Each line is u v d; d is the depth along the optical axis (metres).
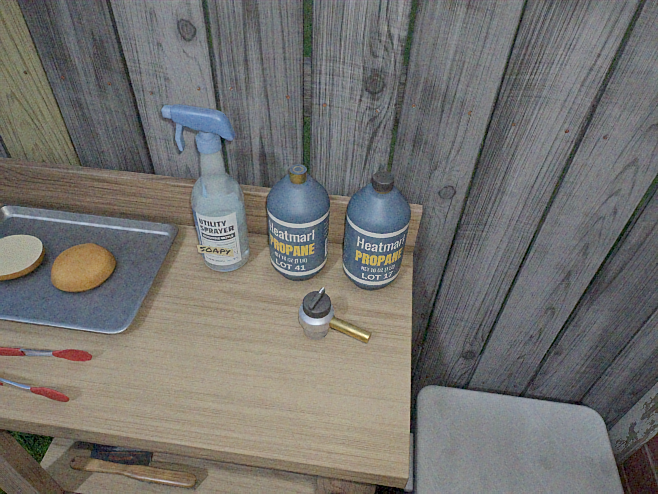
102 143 0.870
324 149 0.817
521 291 0.995
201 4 0.680
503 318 1.061
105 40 0.733
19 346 0.734
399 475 0.623
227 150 0.844
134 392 0.689
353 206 0.736
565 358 1.127
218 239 0.788
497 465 1.044
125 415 0.665
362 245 0.749
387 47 0.685
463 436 1.085
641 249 0.875
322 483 0.754
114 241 0.891
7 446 0.885
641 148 0.742
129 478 1.122
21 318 0.743
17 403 0.672
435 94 0.726
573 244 0.891
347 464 0.630
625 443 1.247
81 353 0.708
